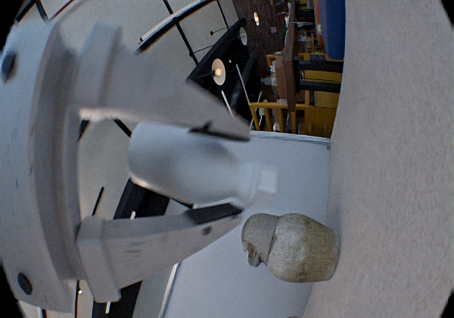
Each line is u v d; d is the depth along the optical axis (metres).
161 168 0.068
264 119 6.921
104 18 0.887
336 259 0.326
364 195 0.248
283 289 0.583
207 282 0.745
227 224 0.070
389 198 0.137
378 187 0.183
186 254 0.054
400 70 0.091
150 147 0.069
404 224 0.083
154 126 0.075
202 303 0.684
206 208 0.072
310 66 0.828
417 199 0.064
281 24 3.405
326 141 0.816
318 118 1.302
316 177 0.781
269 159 0.969
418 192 0.064
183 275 0.815
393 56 0.101
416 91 0.062
